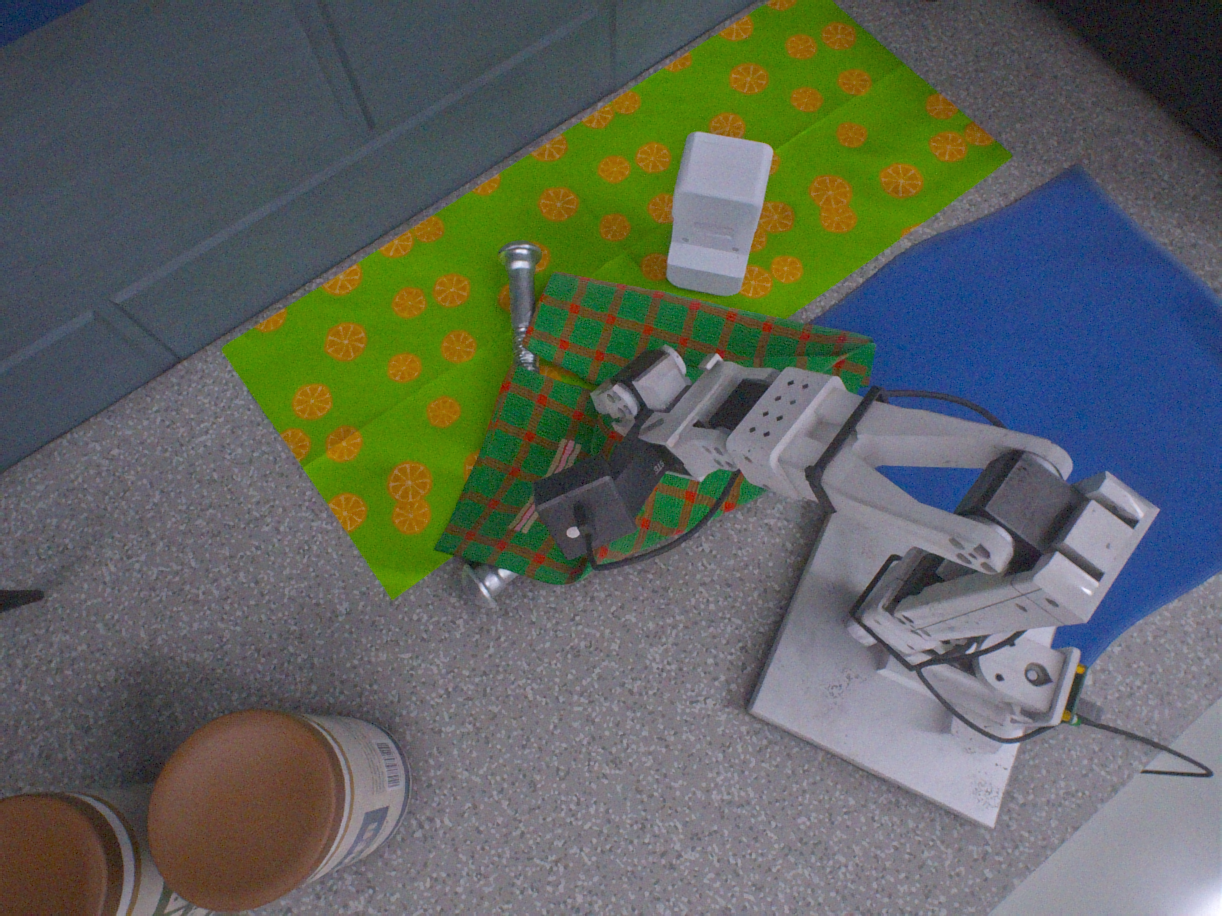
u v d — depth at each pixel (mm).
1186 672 547
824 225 655
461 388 616
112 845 389
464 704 547
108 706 550
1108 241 646
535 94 647
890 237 651
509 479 588
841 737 520
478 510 580
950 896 509
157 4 419
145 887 409
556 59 631
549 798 529
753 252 649
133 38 425
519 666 554
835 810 524
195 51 450
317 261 640
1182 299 630
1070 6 686
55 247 490
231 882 378
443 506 588
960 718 469
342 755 415
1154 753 532
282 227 589
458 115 612
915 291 635
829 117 687
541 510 428
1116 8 657
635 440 452
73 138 446
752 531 580
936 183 666
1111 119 683
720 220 545
